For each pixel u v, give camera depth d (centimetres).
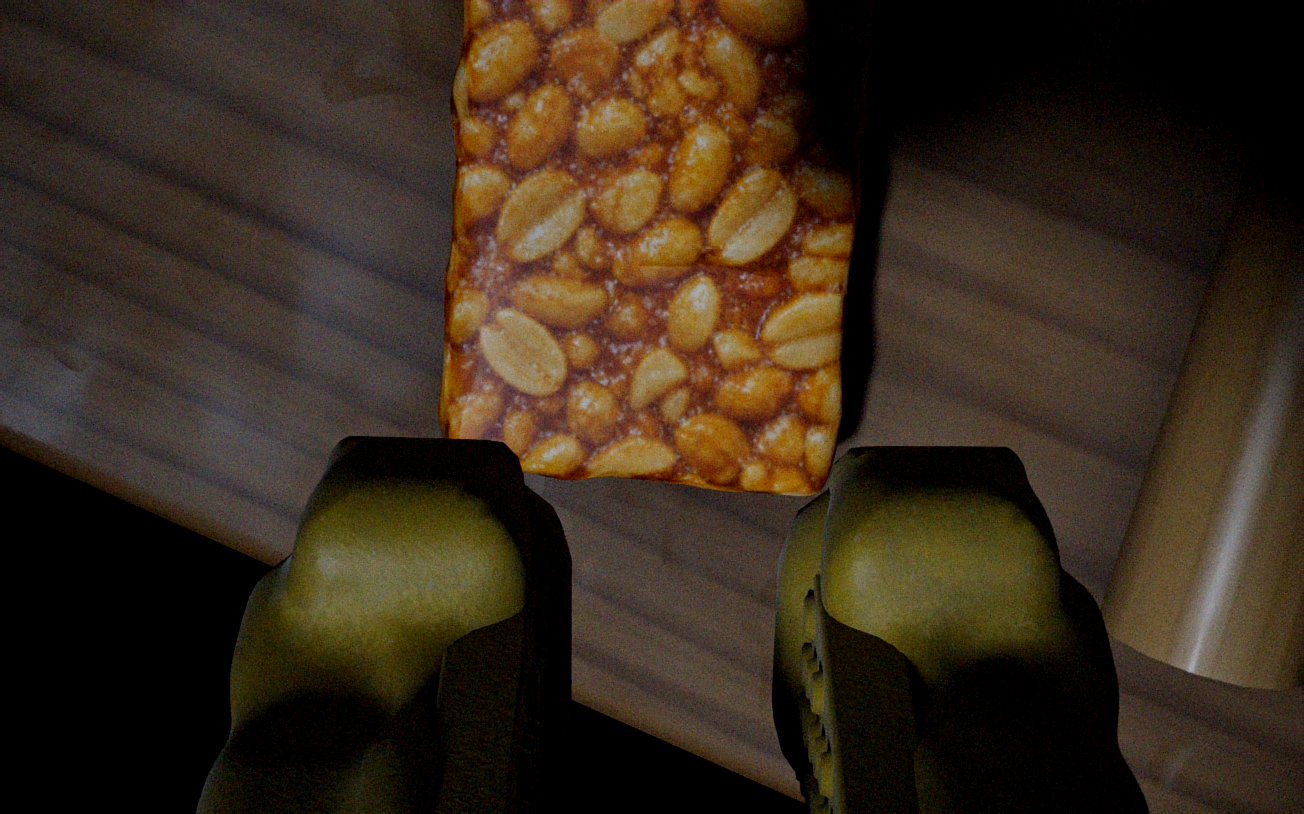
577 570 34.9
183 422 34.6
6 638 126.2
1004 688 20.3
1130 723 35.3
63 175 34.1
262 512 34.8
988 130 34.0
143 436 34.6
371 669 20.3
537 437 33.2
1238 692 35.2
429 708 19.8
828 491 21.4
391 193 34.1
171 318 34.4
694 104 32.5
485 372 33.0
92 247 34.2
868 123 33.9
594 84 32.4
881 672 20.1
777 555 34.9
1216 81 33.8
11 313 34.4
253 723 19.9
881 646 20.4
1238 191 33.1
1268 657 33.1
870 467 21.0
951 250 34.2
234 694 20.4
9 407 34.6
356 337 34.4
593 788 127.4
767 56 32.3
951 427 34.6
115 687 126.6
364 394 34.5
